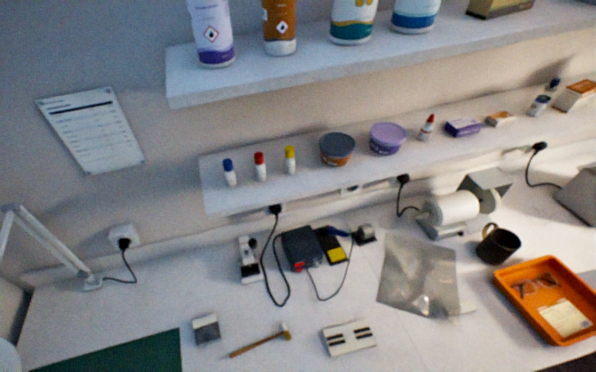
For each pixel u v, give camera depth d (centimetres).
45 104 58.6
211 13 42.2
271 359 79.1
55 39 52.0
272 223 104.2
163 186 82.1
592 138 116.0
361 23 47.7
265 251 102.0
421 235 101.4
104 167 72.3
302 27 58.2
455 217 92.0
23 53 52.3
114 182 77.1
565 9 54.0
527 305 83.1
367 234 97.5
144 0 51.0
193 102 44.9
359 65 47.0
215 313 85.9
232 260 100.6
